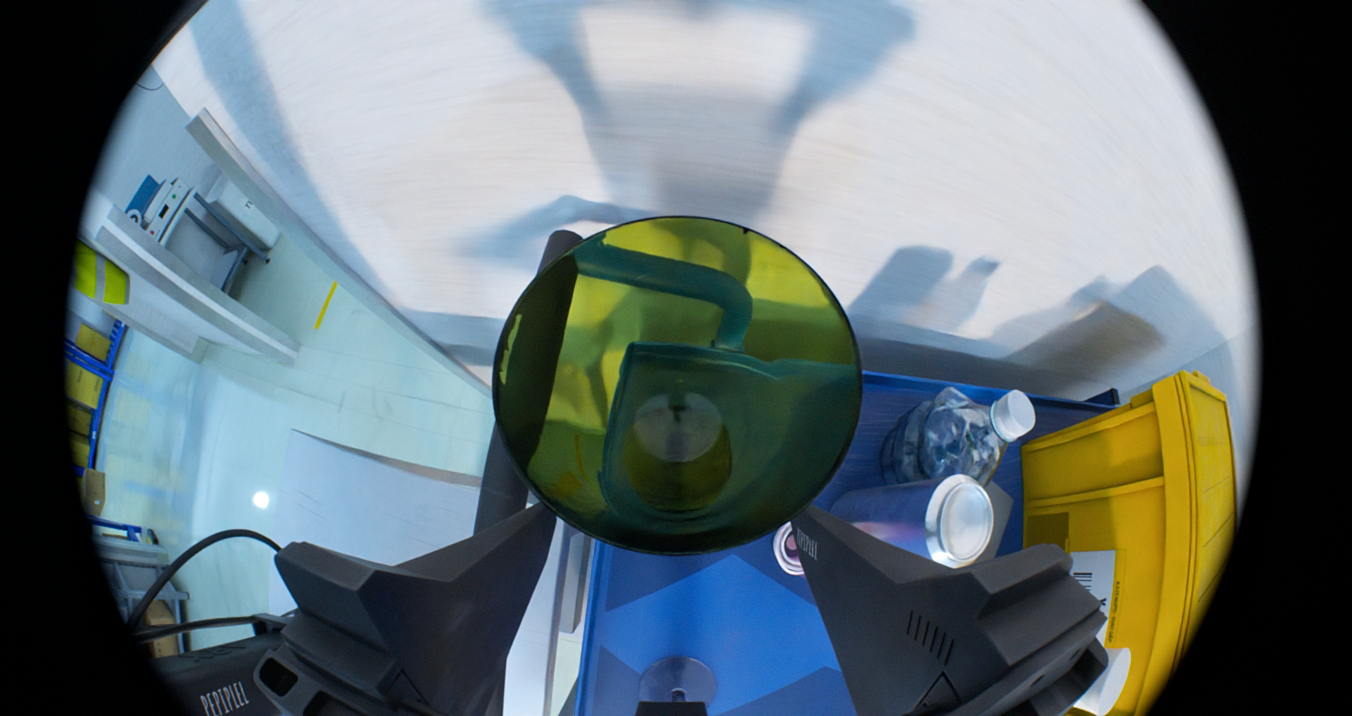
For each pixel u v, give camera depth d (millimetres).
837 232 246
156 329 854
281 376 1249
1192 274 108
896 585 58
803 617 259
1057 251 187
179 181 699
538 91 169
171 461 983
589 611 241
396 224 286
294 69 117
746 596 268
